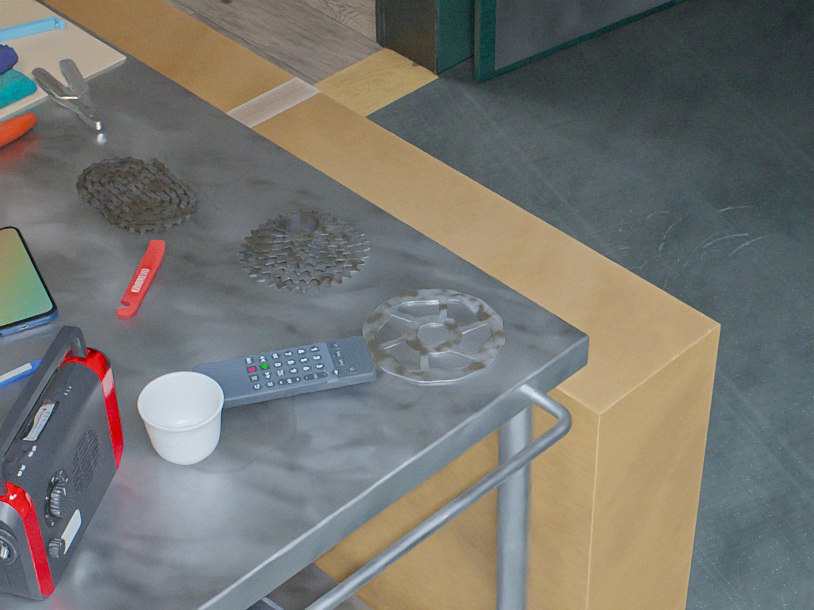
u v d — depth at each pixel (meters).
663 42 3.846
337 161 2.178
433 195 2.142
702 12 3.954
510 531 1.966
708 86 3.731
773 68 3.805
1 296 1.748
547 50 3.735
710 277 3.259
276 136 2.207
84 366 1.515
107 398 1.546
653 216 3.381
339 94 3.592
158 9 2.408
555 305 2.009
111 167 1.923
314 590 2.380
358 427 1.667
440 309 1.799
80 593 1.490
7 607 1.471
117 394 1.672
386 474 1.625
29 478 1.418
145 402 1.589
